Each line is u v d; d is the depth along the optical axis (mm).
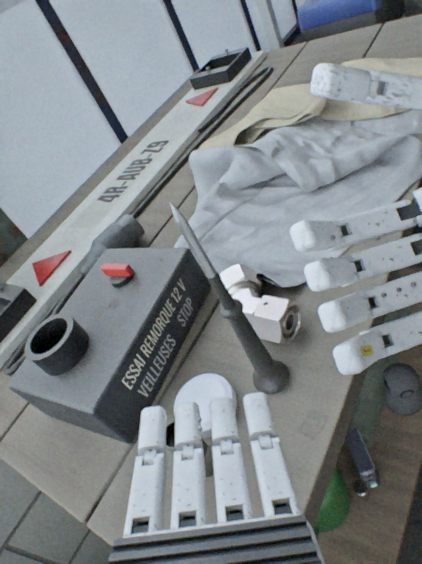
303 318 361
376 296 207
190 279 404
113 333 359
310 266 189
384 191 427
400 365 815
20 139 773
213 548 141
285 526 147
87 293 419
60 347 335
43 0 768
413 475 776
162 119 837
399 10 1168
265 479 184
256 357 298
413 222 220
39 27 777
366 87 188
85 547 942
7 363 485
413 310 1021
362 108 546
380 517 751
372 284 356
